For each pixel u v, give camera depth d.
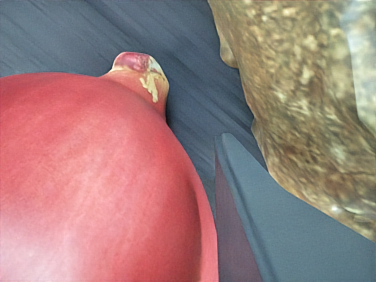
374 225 0.105
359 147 0.093
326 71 0.089
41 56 0.145
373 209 0.099
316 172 0.104
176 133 0.155
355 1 0.083
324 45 0.088
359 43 0.084
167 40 0.146
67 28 0.143
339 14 0.085
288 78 0.097
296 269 0.063
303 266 0.063
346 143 0.094
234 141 0.105
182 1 0.143
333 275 0.061
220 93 0.152
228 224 0.089
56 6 0.141
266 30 0.095
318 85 0.093
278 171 0.117
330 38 0.087
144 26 0.144
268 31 0.095
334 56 0.087
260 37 0.097
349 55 0.085
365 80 0.085
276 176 0.118
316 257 0.065
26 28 0.142
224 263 0.095
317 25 0.088
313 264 0.064
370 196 0.097
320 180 0.104
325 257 0.065
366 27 0.083
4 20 0.141
